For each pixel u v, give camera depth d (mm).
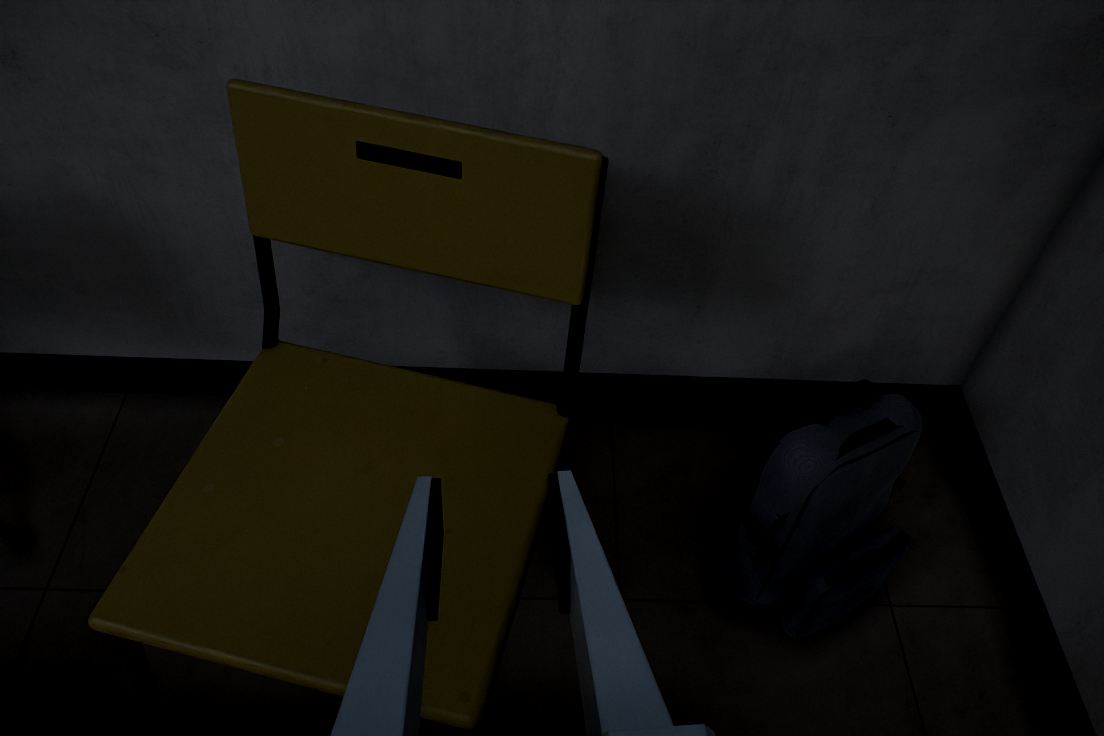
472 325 1526
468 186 926
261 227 1021
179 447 1575
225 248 1388
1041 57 1161
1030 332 1441
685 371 1626
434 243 982
